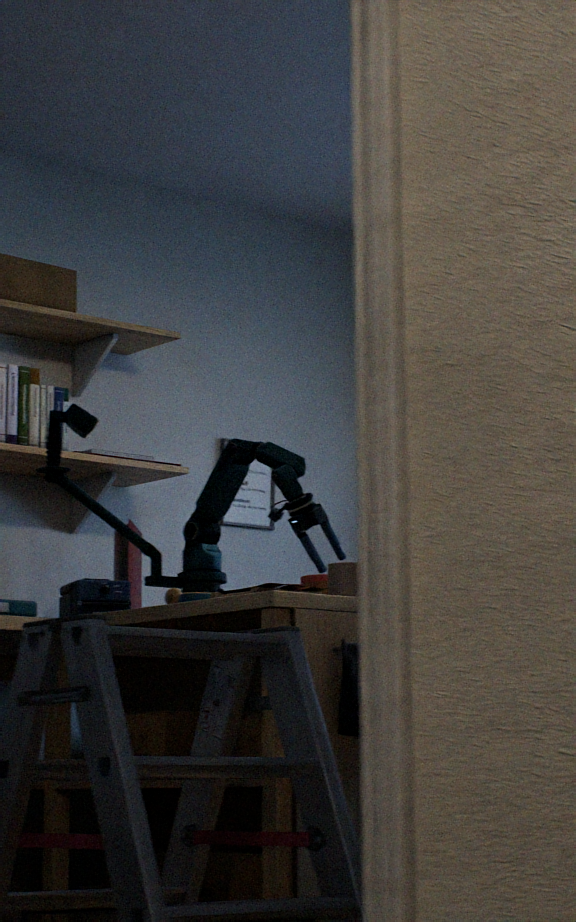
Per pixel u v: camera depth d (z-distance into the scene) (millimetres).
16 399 4901
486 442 1400
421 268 1477
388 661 1431
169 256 5623
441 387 1444
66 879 4268
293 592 3792
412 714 1424
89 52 4618
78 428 4176
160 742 4071
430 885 1389
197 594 4013
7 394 4888
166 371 5548
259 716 4285
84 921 4593
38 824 5033
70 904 3251
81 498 4213
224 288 5742
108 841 2856
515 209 1406
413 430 1462
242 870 3795
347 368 6022
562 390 1348
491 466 1393
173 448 5521
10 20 4424
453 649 1400
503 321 1401
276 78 4793
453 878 1372
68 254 5385
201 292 5681
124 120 5085
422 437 1453
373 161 1514
